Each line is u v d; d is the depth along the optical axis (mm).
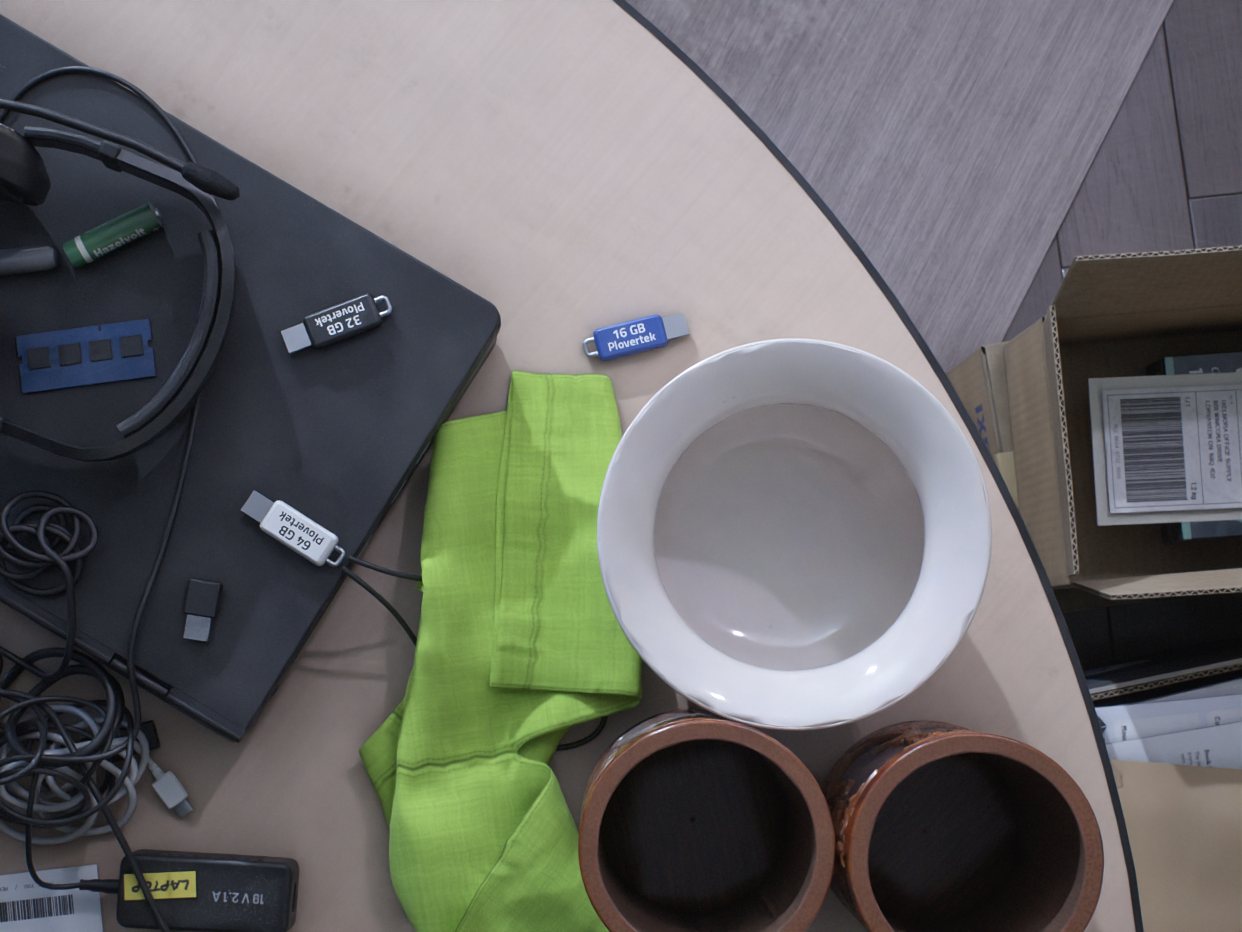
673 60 1043
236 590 966
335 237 982
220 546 968
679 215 1036
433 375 977
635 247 1035
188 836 1005
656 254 1034
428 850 970
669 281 1033
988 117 1808
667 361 1030
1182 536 1534
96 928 999
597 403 1016
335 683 1013
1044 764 871
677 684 903
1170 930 1361
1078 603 1593
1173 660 1617
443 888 969
